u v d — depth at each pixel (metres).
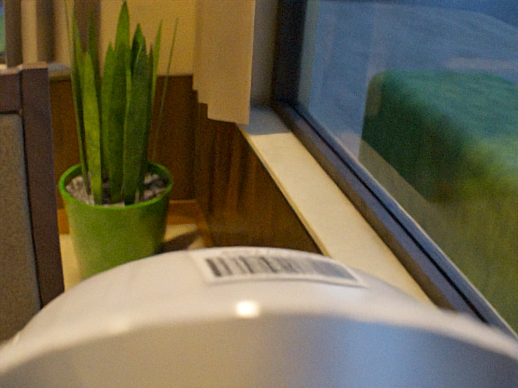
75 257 1.776
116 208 1.585
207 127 1.897
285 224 1.261
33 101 0.668
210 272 0.078
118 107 1.519
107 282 0.082
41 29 1.662
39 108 0.673
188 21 1.864
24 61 1.746
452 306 0.874
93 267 1.705
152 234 1.693
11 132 0.665
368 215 1.124
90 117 1.530
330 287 0.078
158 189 1.750
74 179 1.769
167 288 0.075
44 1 1.645
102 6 1.766
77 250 1.714
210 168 1.896
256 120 1.524
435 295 0.918
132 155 1.568
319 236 1.074
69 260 1.939
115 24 1.804
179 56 1.909
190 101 1.980
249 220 1.517
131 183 1.616
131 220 1.618
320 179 1.266
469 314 0.858
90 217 1.602
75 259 1.947
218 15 1.330
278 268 0.080
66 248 1.997
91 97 1.499
